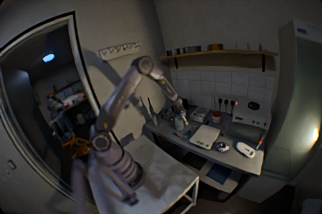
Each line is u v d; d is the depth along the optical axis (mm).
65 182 618
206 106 1089
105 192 91
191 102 1216
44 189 359
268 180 442
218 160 548
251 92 680
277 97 482
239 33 542
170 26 917
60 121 2622
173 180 490
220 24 604
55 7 273
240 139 622
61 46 1391
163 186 468
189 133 822
